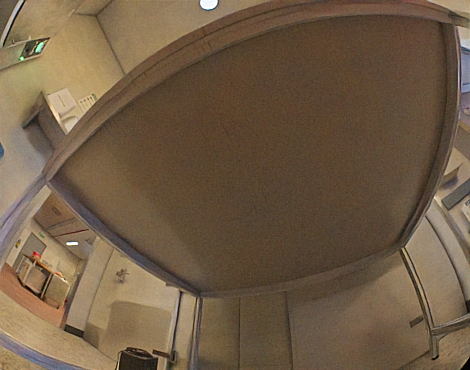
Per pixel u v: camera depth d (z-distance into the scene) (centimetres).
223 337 98.4
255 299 116.5
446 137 28.6
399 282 68.5
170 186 47.9
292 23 20.5
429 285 53.0
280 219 55.3
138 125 36.7
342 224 57.7
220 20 20.4
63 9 40.3
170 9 133.8
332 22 21.5
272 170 43.4
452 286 35.7
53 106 73.3
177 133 38.0
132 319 121.4
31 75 60.2
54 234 516.1
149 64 24.6
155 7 130.1
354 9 16.0
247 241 63.9
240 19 20.2
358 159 40.0
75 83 106.3
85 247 524.2
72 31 92.5
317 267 82.5
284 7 18.6
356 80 28.0
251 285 98.3
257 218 55.2
